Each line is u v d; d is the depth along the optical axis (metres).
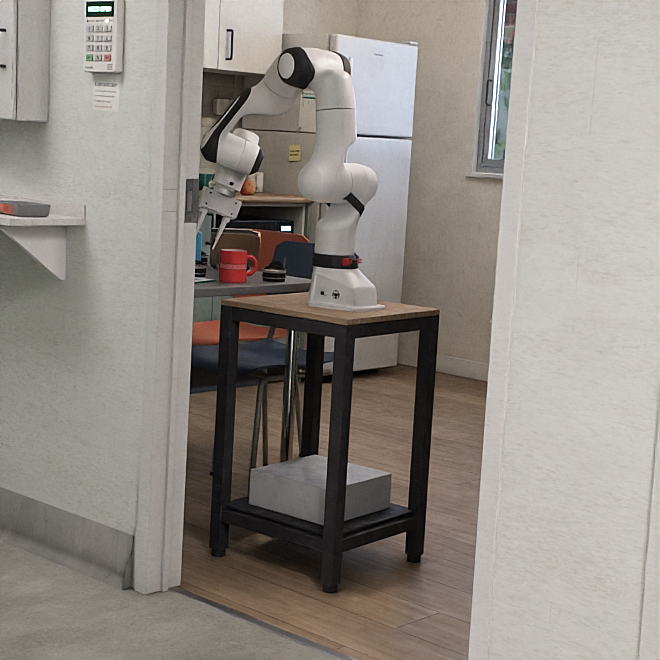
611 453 2.496
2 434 3.842
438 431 5.594
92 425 3.559
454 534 4.124
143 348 3.397
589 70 2.477
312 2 7.057
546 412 2.587
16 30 3.496
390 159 6.666
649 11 2.390
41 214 3.463
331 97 3.604
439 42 6.952
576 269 2.521
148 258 3.348
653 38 2.388
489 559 2.692
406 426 5.655
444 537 4.086
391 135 6.649
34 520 3.757
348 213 3.655
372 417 5.799
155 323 3.346
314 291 3.658
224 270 3.943
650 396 2.434
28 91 3.543
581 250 2.511
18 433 3.789
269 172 6.629
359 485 3.688
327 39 6.316
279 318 3.560
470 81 6.835
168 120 3.280
